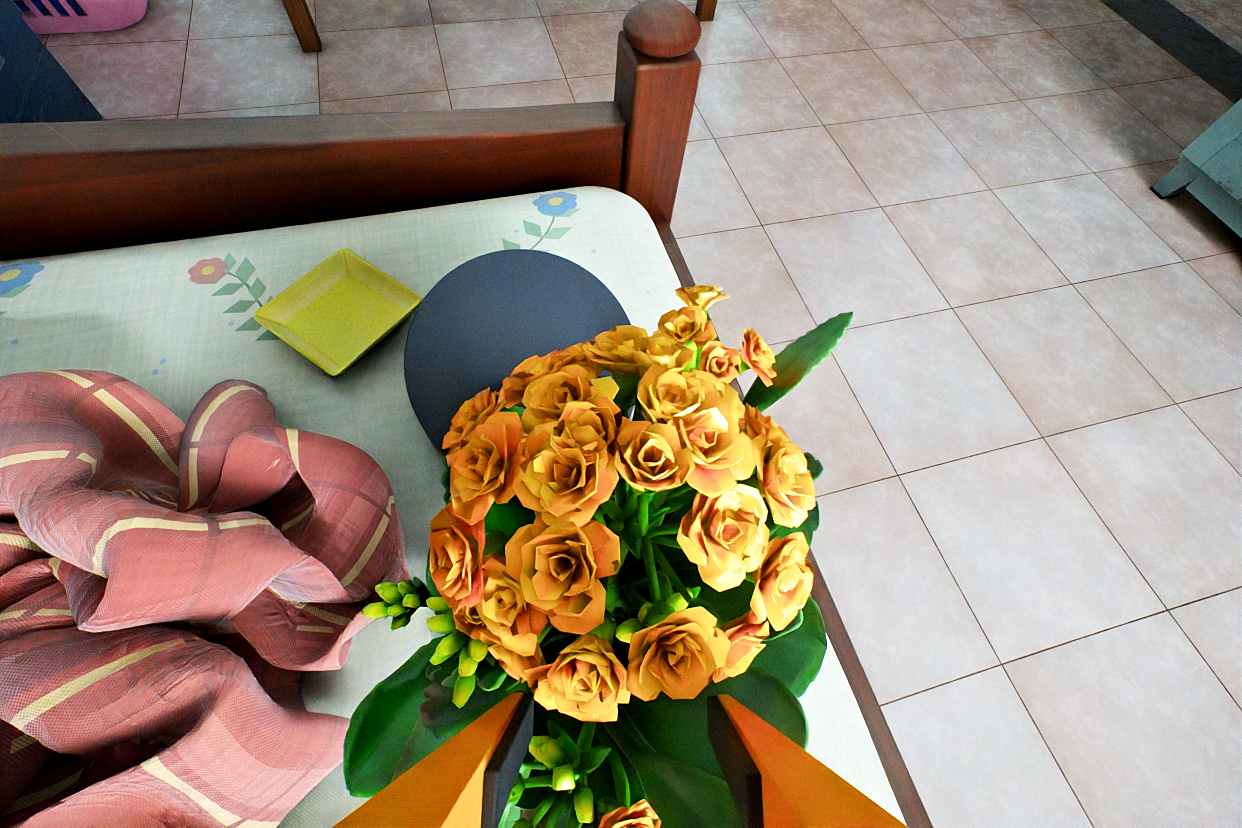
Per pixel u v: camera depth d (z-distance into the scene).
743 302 1.134
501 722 0.086
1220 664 0.848
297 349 0.388
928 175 1.372
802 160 1.369
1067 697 0.810
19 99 0.991
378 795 0.061
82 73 1.348
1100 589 0.891
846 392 1.043
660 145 0.551
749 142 1.390
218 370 0.399
